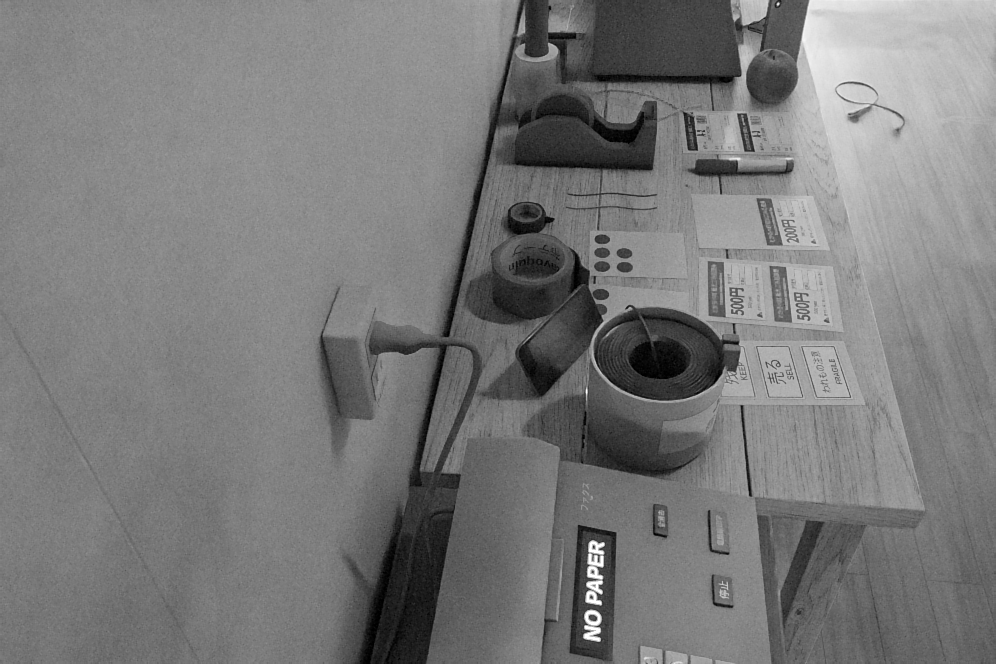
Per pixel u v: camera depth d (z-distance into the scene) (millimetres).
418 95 871
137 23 348
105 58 328
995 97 2860
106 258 337
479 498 748
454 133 1091
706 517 786
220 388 448
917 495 891
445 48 998
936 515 1761
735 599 734
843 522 907
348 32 627
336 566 682
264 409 510
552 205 1252
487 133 1395
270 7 482
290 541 570
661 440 884
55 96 299
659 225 1212
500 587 686
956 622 1601
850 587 1656
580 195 1264
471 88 1204
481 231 1215
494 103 1458
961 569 1675
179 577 415
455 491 886
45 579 311
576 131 1274
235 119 446
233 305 457
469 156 1224
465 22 1122
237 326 464
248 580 502
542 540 721
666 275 1138
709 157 1324
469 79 1182
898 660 1555
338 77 611
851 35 3184
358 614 760
